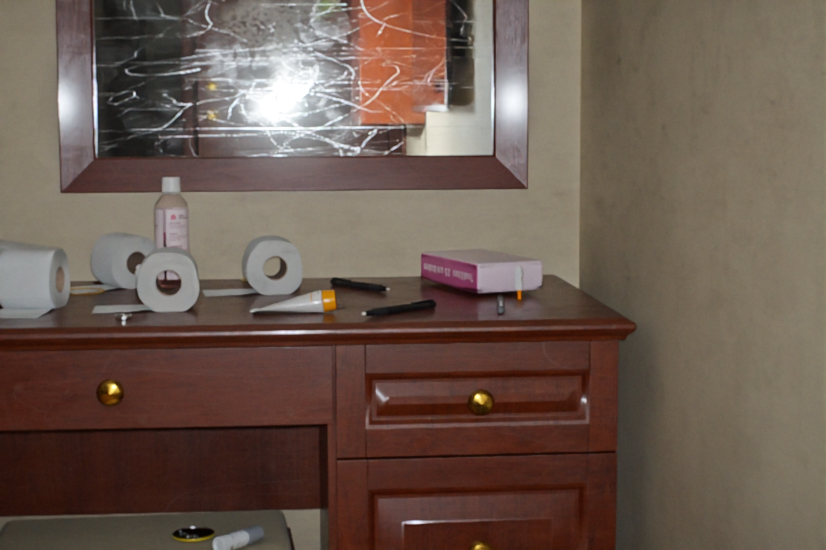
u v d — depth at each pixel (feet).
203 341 5.873
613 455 6.123
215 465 7.605
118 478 7.566
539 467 6.099
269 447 7.621
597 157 7.211
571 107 7.606
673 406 5.853
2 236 7.409
